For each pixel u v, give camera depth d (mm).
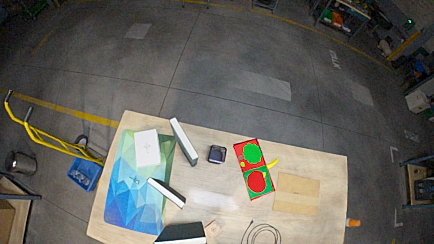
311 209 751
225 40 2448
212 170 828
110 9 2765
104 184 758
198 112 1925
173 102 1959
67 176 1514
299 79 2240
